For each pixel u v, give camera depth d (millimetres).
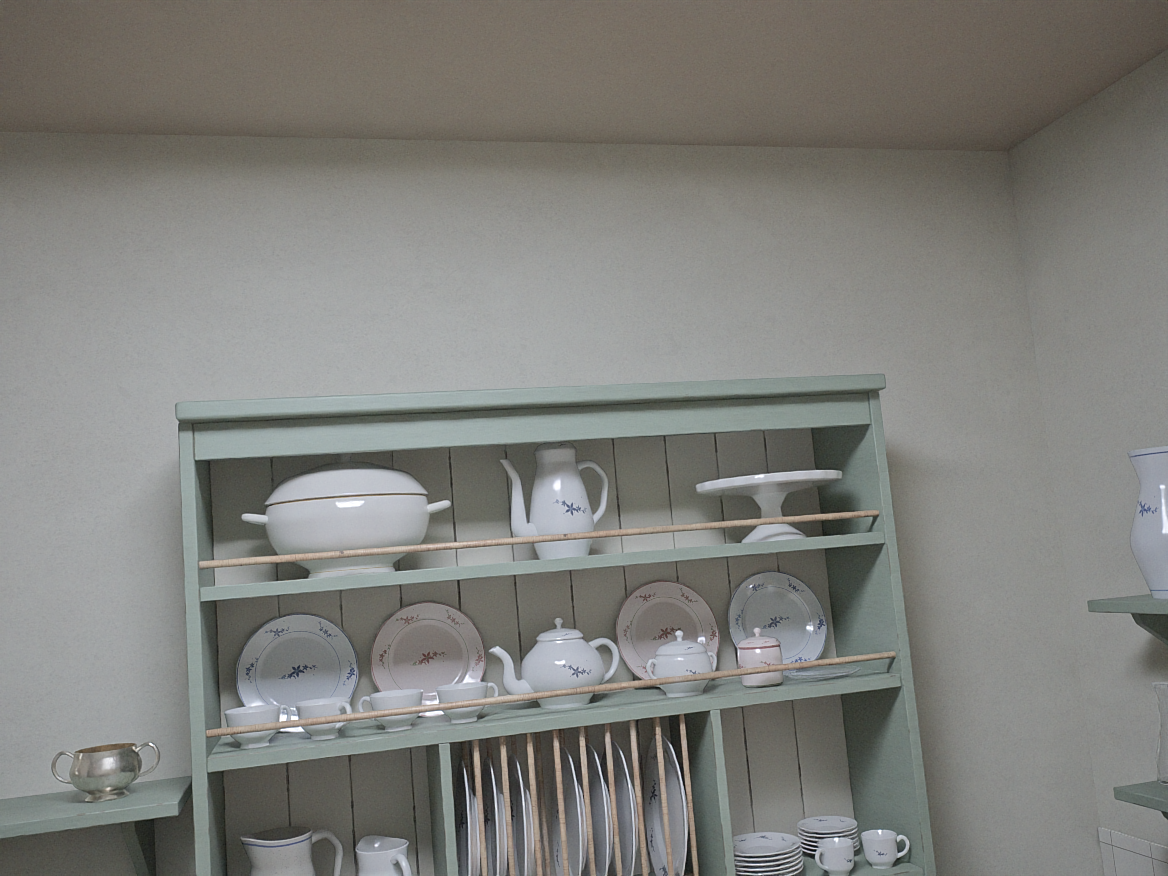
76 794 1739
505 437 1789
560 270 2127
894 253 2321
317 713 1693
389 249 2047
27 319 1871
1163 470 1864
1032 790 2226
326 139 2046
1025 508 2314
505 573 1760
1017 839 2202
